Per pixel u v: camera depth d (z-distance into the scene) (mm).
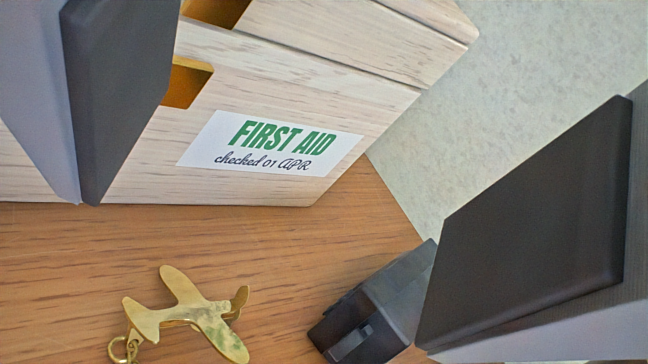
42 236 189
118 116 56
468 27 235
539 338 53
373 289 220
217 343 180
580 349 52
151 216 225
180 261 219
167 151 206
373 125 261
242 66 188
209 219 245
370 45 212
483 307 58
